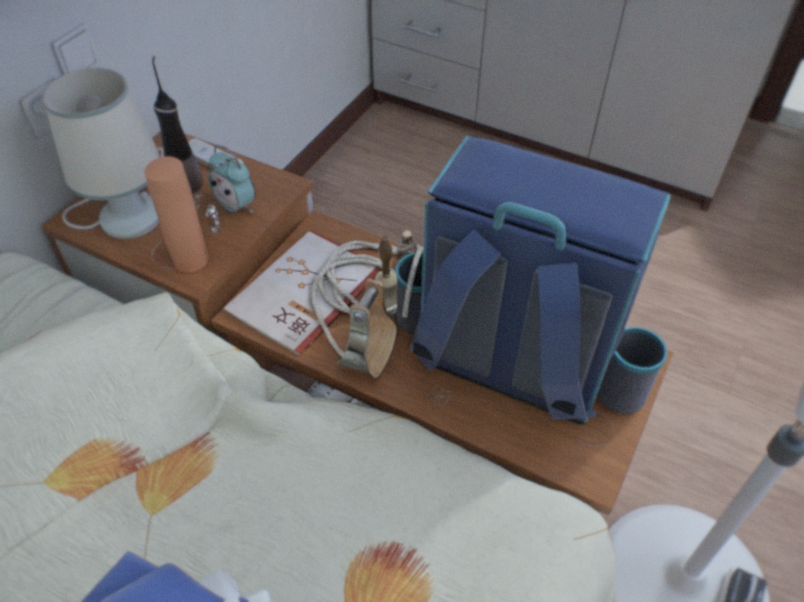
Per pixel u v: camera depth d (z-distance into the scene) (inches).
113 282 59.70
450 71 92.75
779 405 71.58
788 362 74.88
